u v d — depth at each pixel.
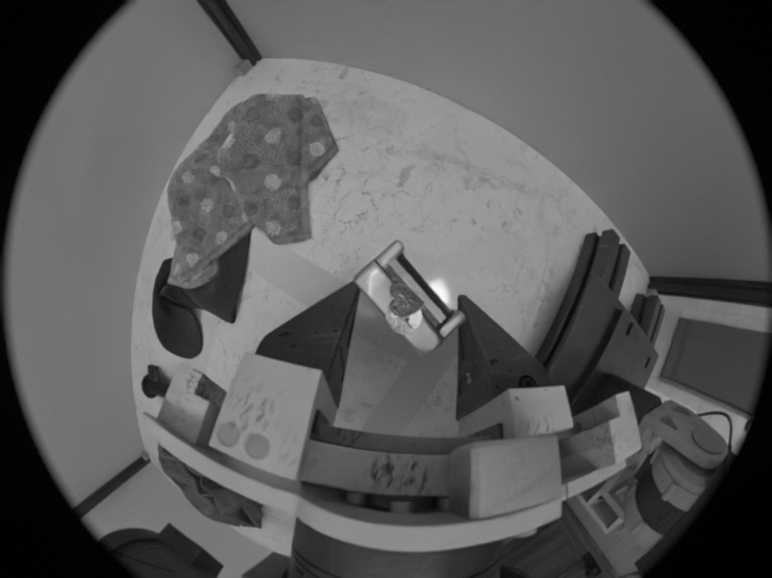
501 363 0.069
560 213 0.171
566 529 0.399
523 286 0.176
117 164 0.091
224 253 0.177
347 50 0.142
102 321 0.129
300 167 0.155
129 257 0.161
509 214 0.173
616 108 0.065
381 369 0.182
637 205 0.118
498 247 0.175
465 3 0.058
